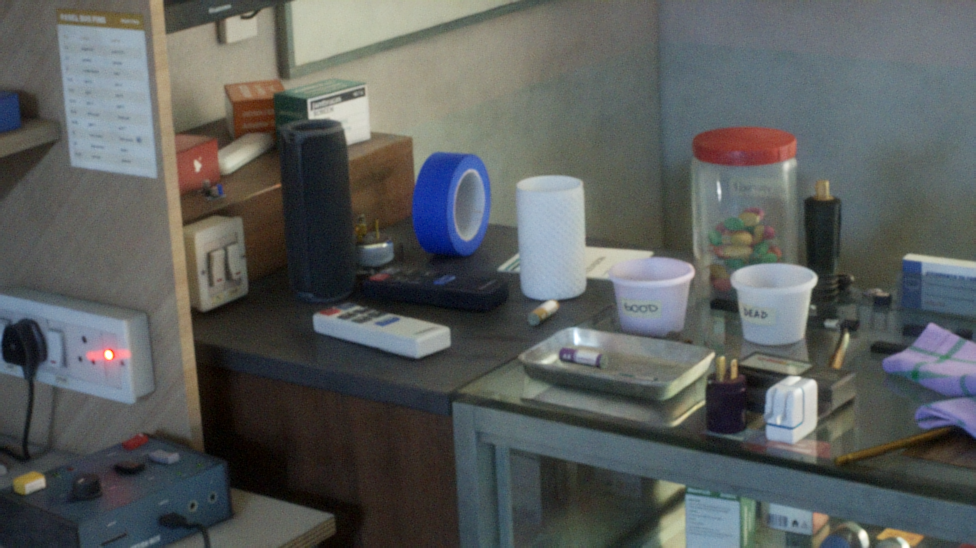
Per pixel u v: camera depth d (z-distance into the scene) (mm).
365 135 2458
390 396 1942
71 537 1792
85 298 2033
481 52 3090
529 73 3207
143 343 1984
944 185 3289
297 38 2708
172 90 2542
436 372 1955
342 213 2157
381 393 1948
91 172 1977
